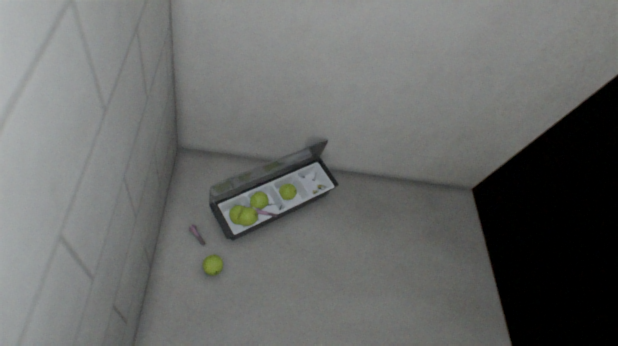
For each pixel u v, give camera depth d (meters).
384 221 1.588
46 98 0.400
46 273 0.460
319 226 1.498
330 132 1.436
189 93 1.257
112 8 0.559
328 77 1.196
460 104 1.303
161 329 1.176
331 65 1.154
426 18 1.015
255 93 1.257
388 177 1.714
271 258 1.382
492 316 1.489
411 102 1.294
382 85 1.226
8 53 0.324
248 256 1.364
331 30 1.047
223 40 1.076
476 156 1.573
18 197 0.372
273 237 1.426
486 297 1.526
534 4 0.979
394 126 1.405
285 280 1.354
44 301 0.466
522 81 1.211
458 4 0.979
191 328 1.199
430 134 1.446
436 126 1.405
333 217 1.535
